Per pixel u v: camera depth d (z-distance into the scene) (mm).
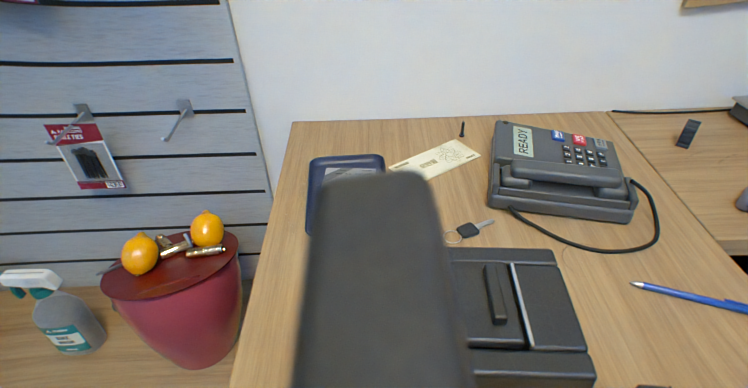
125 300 803
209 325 888
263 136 926
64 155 855
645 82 880
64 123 869
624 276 581
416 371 81
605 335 515
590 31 812
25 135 884
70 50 781
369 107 891
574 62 848
